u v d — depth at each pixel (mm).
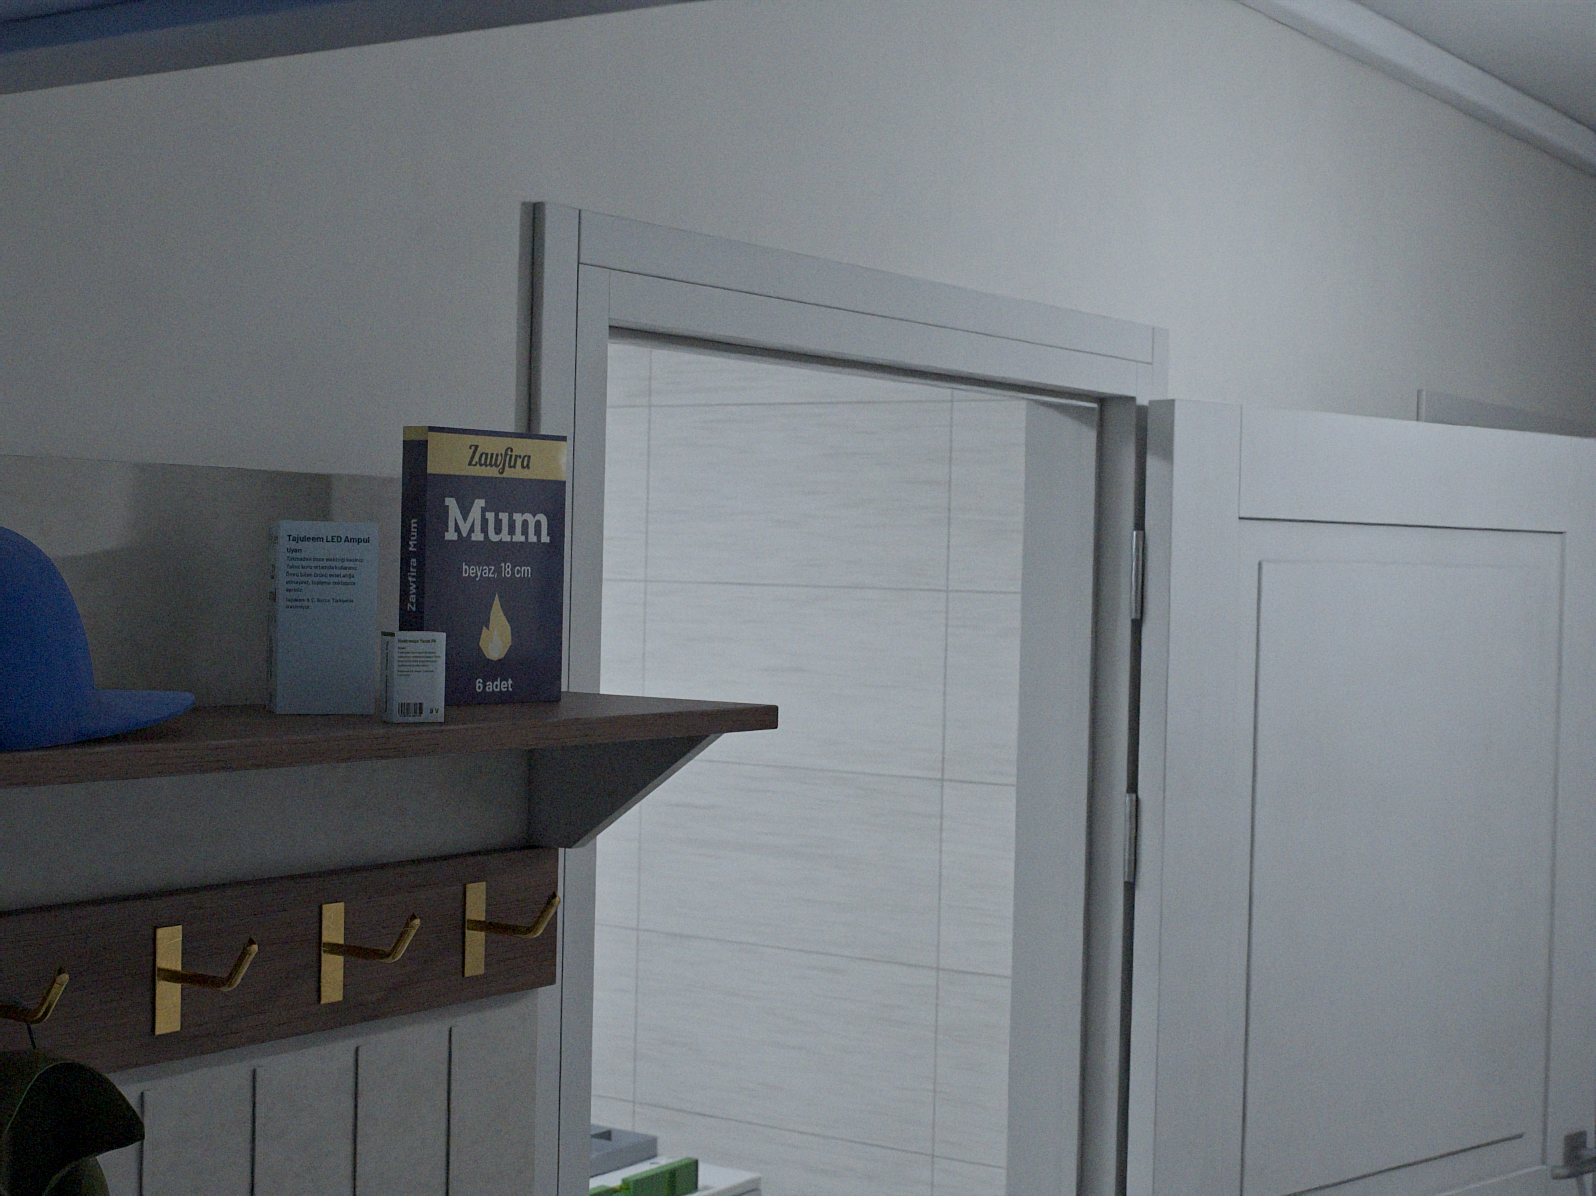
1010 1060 2929
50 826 1549
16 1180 1490
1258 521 2923
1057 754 2895
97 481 1573
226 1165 1680
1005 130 2595
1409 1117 3159
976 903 3909
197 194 1679
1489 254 3883
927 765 3959
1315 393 3310
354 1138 1783
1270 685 2939
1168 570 2806
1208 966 2869
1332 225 3344
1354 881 3064
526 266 1965
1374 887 3093
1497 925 3284
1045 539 2904
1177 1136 2840
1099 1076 2863
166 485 1621
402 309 1849
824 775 4069
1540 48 3532
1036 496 2911
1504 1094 3308
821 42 2304
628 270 2055
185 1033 1623
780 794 4117
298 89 1754
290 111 1748
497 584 1752
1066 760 2888
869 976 4019
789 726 4107
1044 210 2670
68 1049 1543
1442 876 3193
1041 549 2907
